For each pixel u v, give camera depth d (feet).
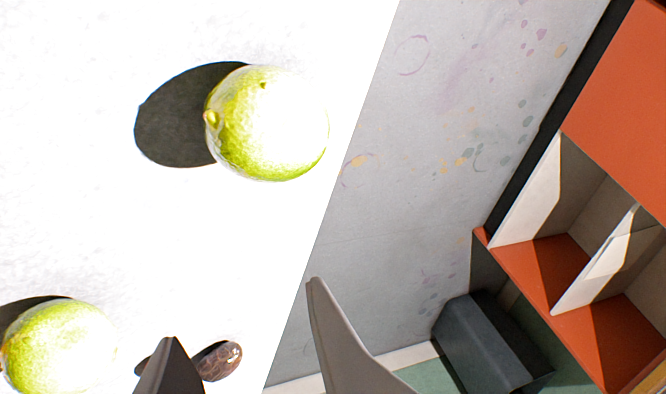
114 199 1.020
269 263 1.359
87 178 0.963
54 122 0.865
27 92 0.813
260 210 1.217
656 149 5.409
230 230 1.218
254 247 1.293
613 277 7.019
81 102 0.864
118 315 1.241
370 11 0.992
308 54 0.996
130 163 0.983
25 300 1.087
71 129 0.887
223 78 0.886
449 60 5.370
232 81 0.858
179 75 0.910
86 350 1.026
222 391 1.686
